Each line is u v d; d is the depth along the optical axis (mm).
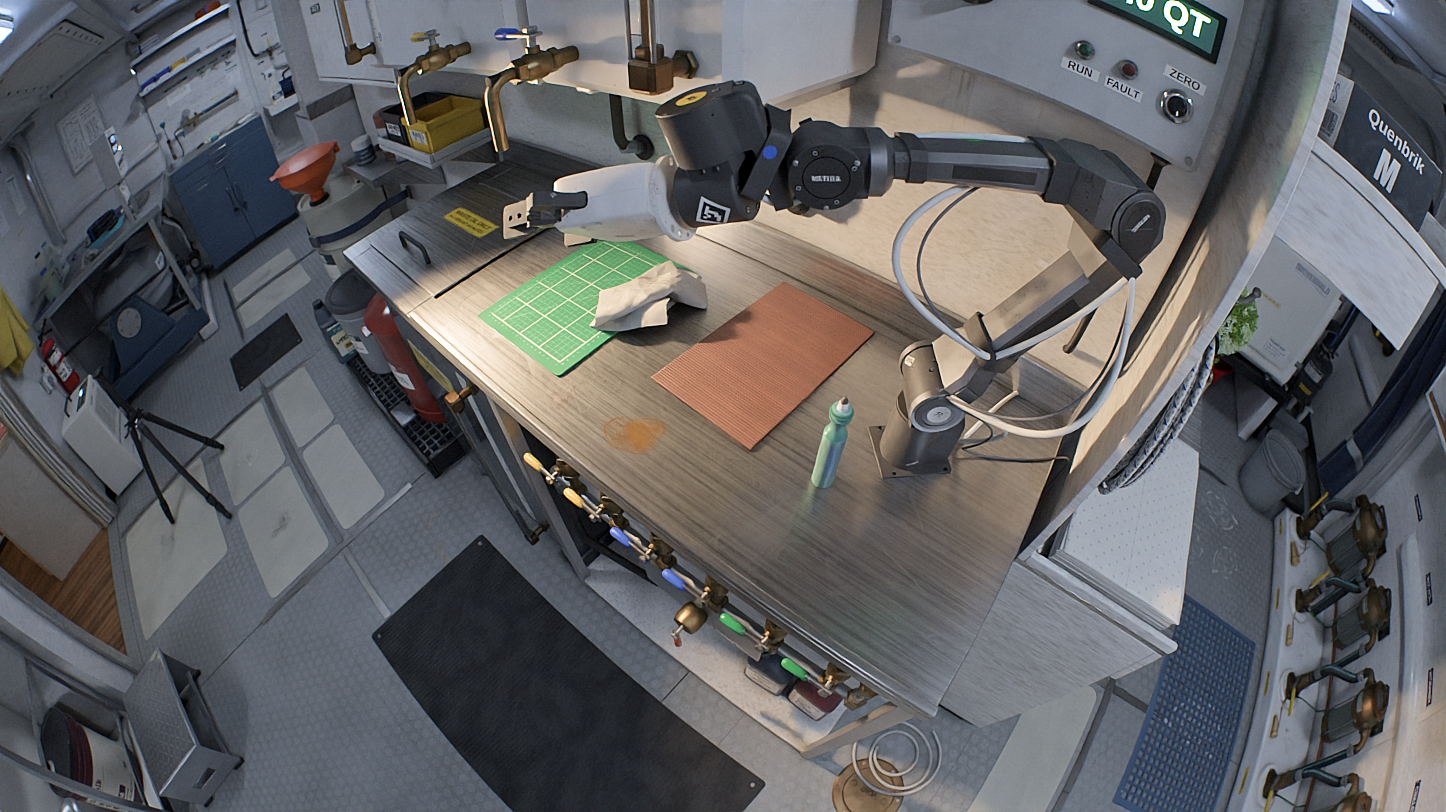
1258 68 270
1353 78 704
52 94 762
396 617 1325
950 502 613
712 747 1148
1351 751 452
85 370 1470
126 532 1367
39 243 1184
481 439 1247
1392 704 401
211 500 1401
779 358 759
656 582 1127
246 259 2688
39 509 969
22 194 930
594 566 1410
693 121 341
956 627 514
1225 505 1495
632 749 1141
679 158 374
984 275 662
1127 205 327
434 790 1025
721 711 1210
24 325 835
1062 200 354
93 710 679
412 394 1566
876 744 1139
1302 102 175
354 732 1090
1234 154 342
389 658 1242
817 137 355
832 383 734
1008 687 903
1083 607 640
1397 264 149
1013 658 833
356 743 1071
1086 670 708
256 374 1962
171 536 1395
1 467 727
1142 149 412
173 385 1942
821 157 353
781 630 689
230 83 2127
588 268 900
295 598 1325
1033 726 1117
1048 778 1015
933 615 524
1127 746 1024
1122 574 607
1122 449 473
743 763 1123
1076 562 635
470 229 998
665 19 386
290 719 1073
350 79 1064
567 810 1029
